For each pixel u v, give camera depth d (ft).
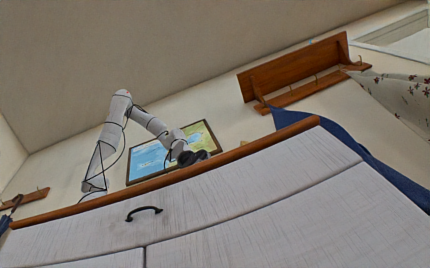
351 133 2.444
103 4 5.697
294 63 3.988
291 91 3.682
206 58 6.177
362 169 1.006
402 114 2.127
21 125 7.258
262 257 0.946
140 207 1.535
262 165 1.456
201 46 6.049
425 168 1.501
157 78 6.476
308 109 3.299
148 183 1.824
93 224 1.706
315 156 1.274
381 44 4.309
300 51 3.882
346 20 5.360
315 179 1.143
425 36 5.009
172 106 5.888
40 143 7.507
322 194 1.042
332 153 1.216
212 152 3.514
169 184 1.779
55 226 1.869
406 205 0.714
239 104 4.477
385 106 2.397
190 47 6.077
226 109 4.548
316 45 3.802
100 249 1.452
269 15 5.564
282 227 1.022
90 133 6.826
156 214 1.531
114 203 1.833
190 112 5.155
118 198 1.858
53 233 1.795
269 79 4.155
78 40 6.109
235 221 1.200
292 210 1.070
